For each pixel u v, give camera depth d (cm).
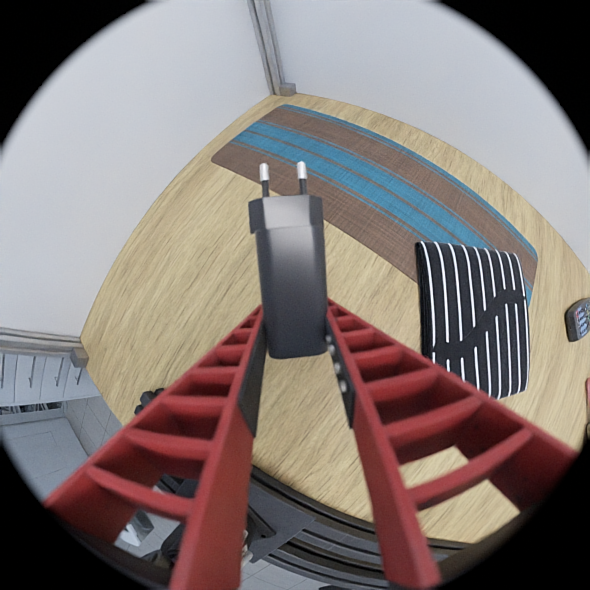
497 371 17.0
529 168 17.3
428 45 12.4
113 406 23.4
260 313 10.0
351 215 25.0
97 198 20.8
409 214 24.1
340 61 22.8
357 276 23.4
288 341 8.8
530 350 17.6
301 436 20.1
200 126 28.7
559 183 13.8
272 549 12.7
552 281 18.6
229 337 8.0
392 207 24.6
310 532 13.9
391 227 24.0
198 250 26.9
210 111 27.9
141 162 24.1
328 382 21.2
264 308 8.7
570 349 15.3
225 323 24.1
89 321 27.6
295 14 15.4
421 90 20.6
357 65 22.2
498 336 18.2
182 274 26.4
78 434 96.0
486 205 23.0
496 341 18.1
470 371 17.7
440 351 18.9
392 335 21.4
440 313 19.9
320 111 31.4
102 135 15.8
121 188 23.7
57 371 53.8
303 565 11.9
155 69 14.7
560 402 13.8
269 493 15.0
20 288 13.8
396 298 22.2
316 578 10.9
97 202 21.2
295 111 31.9
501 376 16.7
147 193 28.6
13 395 30.2
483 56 8.7
